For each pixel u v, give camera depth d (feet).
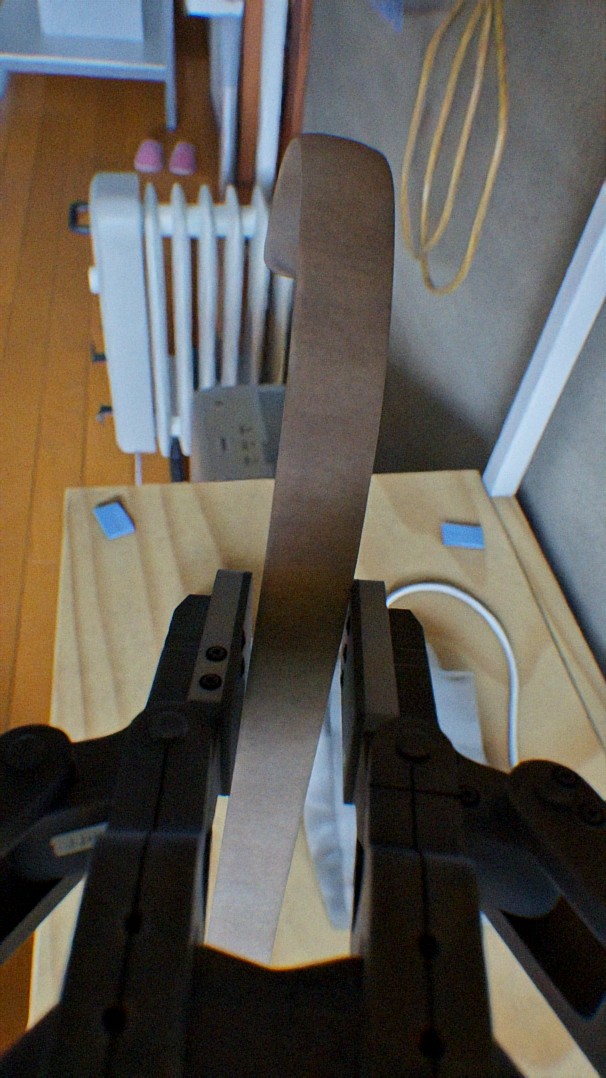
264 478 2.917
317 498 0.424
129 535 1.987
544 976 0.320
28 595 4.566
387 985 0.234
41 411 5.714
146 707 0.350
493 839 0.319
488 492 2.245
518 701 1.761
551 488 2.154
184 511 2.064
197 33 12.209
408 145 2.699
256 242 4.037
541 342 1.887
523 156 2.210
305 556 0.430
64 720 1.620
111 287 4.009
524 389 1.988
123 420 4.719
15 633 4.379
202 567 1.938
